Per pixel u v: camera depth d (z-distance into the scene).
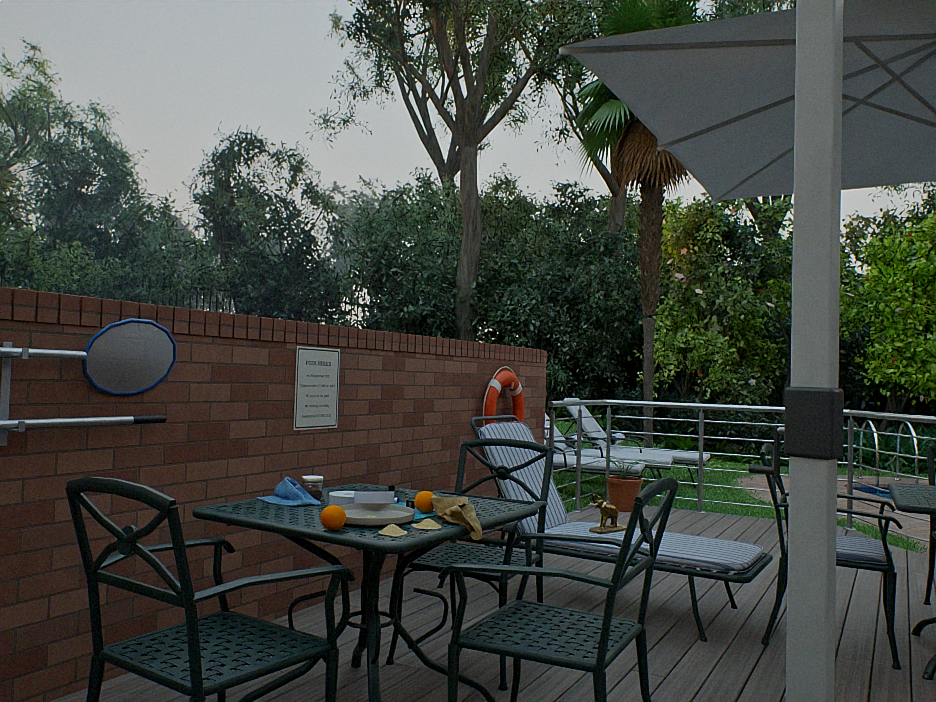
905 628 3.901
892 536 6.519
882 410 16.990
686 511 7.309
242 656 2.092
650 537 2.281
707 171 4.581
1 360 2.594
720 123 3.930
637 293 15.893
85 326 2.859
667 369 14.409
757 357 14.416
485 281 17.248
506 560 3.033
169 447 3.193
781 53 3.333
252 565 3.608
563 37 16.815
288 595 3.823
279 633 2.286
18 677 2.654
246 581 1.925
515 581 4.581
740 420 13.134
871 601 4.384
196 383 3.312
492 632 2.355
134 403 3.045
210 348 3.377
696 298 12.407
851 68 3.605
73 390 2.820
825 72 2.185
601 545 3.936
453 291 17.382
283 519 2.474
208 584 3.380
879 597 4.583
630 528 2.067
